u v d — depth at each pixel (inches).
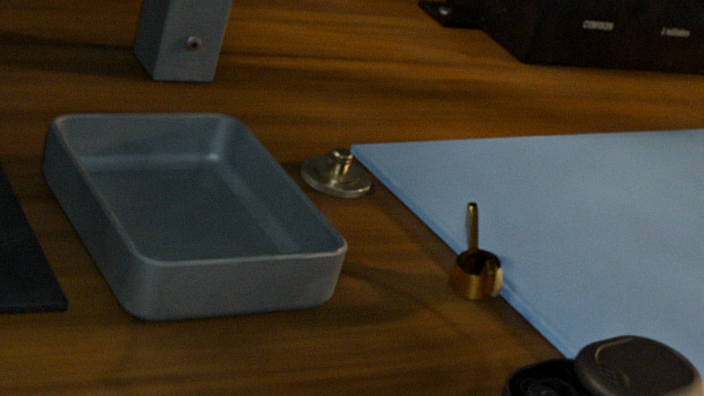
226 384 16.23
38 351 15.76
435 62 27.62
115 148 19.79
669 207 23.99
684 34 30.71
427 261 20.23
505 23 29.27
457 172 22.85
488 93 26.90
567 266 20.93
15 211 18.03
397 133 24.01
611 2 29.10
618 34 29.73
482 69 28.00
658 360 17.87
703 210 24.30
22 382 15.16
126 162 19.95
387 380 17.22
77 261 17.68
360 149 22.62
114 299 17.15
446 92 26.34
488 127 25.37
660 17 30.06
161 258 18.02
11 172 19.22
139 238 18.31
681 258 22.28
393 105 25.06
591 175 24.29
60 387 15.28
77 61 23.11
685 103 29.72
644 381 17.30
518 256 20.78
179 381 16.02
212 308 17.15
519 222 21.82
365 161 22.41
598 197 23.52
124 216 18.71
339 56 26.49
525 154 24.30
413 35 28.68
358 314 18.42
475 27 30.06
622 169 24.93
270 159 19.61
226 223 19.30
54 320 16.39
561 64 29.45
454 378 17.66
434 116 25.13
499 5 29.44
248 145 20.11
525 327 19.29
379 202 21.49
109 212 17.08
